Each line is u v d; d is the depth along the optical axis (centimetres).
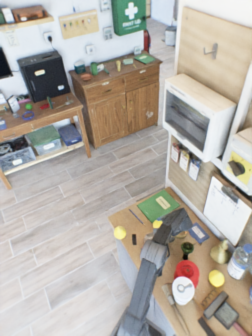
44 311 199.1
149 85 306.3
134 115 322.5
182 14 98.6
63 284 212.0
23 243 240.3
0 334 191.7
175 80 105.8
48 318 195.7
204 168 123.5
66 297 205.0
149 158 311.4
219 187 113.9
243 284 122.9
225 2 82.7
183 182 146.9
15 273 221.0
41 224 253.6
